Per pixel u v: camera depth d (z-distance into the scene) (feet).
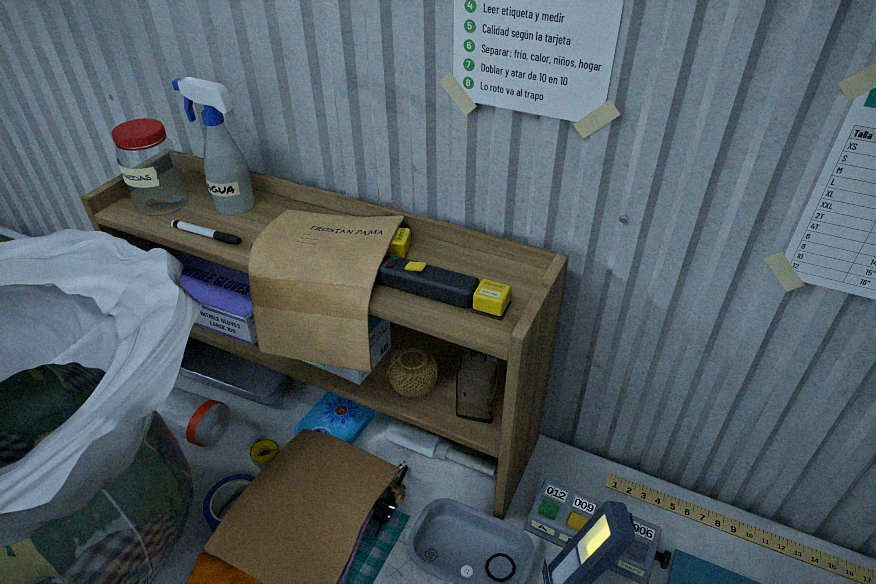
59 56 3.999
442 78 2.912
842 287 2.608
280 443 3.939
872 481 3.194
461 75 2.806
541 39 2.550
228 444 3.935
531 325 2.627
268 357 3.613
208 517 3.373
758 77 2.324
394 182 3.389
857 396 2.939
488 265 3.096
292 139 3.541
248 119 3.574
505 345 2.663
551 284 2.824
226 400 4.212
